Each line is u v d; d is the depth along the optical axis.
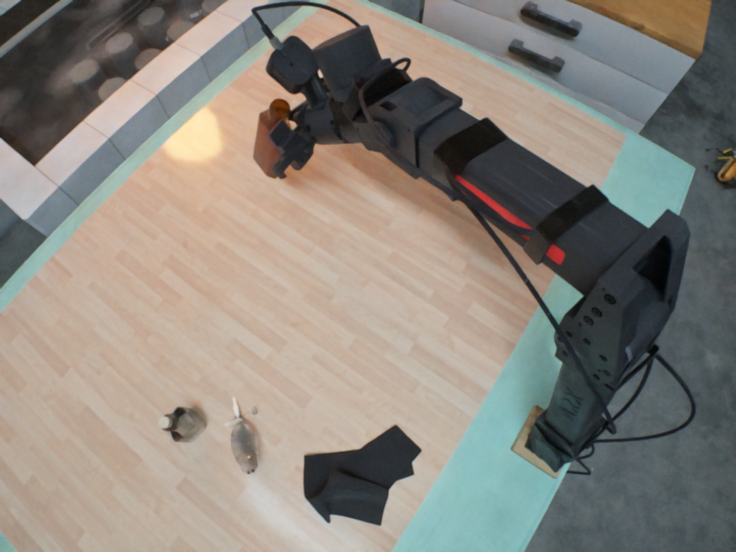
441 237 0.761
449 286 0.726
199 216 0.772
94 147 0.875
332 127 0.463
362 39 0.385
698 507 1.244
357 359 0.678
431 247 0.754
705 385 1.399
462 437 0.635
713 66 2.033
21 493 0.585
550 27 1.105
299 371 0.669
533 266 0.742
